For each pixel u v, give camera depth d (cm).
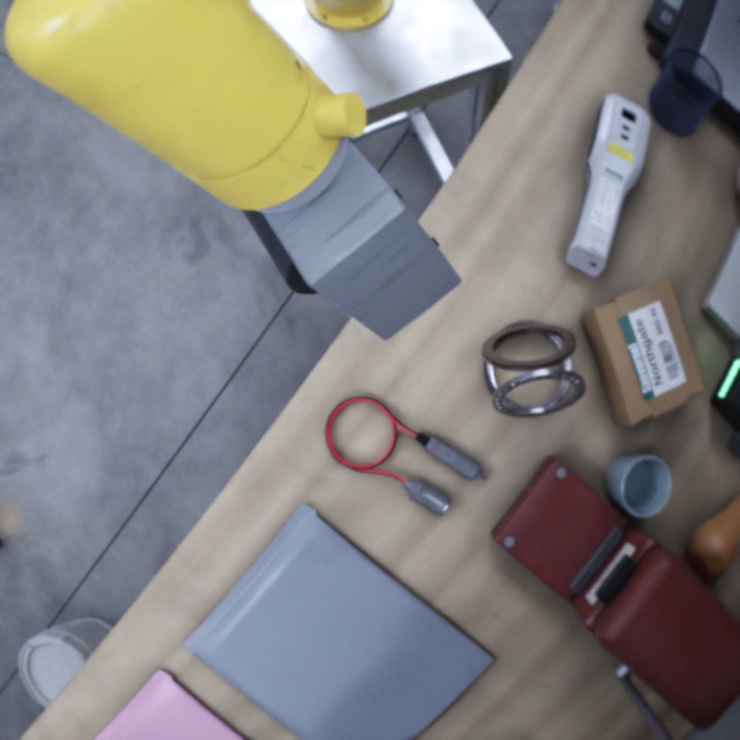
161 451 174.5
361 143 157.3
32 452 189.4
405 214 24.4
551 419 60.9
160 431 174.8
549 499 56.7
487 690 61.5
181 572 75.2
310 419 70.5
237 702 72.1
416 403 66.4
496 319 63.4
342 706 66.1
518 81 62.0
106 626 177.0
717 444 52.7
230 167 23.6
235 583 72.8
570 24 59.0
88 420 182.8
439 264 28.3
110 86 18.9
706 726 37.5
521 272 62.4
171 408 173.8
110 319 181.3
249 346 166.7
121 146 182.4
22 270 193.1
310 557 68.4
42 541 187.5
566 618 58.8
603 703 55.8
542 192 61.4
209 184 25.4
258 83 20.7
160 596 76.1
